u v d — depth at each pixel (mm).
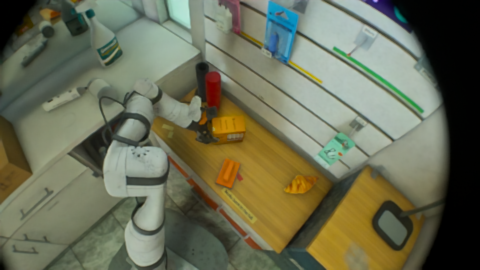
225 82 851
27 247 825
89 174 855
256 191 745
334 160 556
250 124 862
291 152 807
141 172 336
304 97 598
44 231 857
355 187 563
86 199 953
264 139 832
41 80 807
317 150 711
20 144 678
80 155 795
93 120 712
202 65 801
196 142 829
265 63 620
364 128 509
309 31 447
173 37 889
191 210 1268
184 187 1328
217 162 793
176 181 1345
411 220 507
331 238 509
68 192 825
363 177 575
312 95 571
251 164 788
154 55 842
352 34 380
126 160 337
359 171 624
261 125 859
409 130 413
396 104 403
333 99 526
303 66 527
